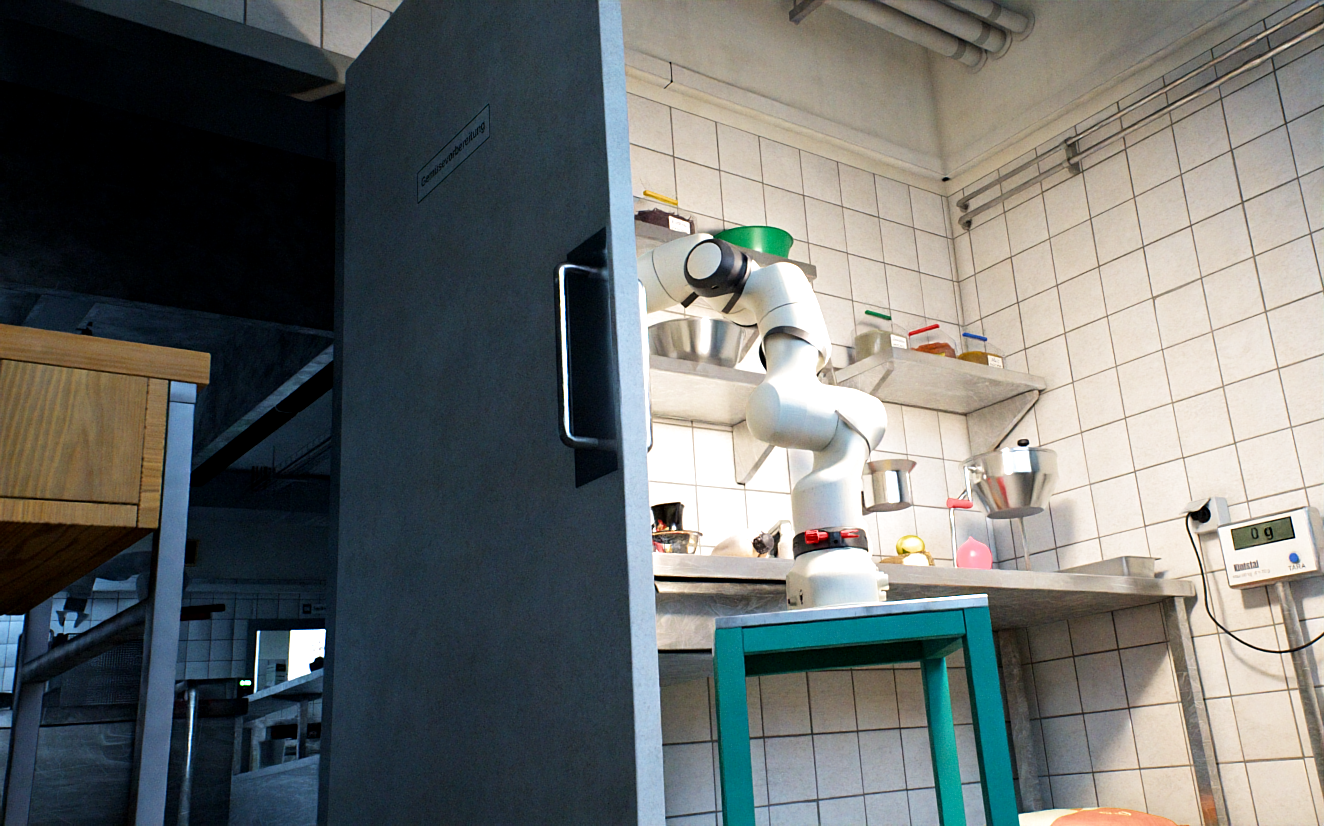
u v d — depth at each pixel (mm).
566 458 1783
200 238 3713
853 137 3807
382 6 2901
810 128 3692
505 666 1840
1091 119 3677
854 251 3719
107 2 2497
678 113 3411
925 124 4132
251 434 6704
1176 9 3500
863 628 1727
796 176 3648
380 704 2159
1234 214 3273
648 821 1538
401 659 2120
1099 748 3385
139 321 4762
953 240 4051
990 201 3876
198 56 2639
